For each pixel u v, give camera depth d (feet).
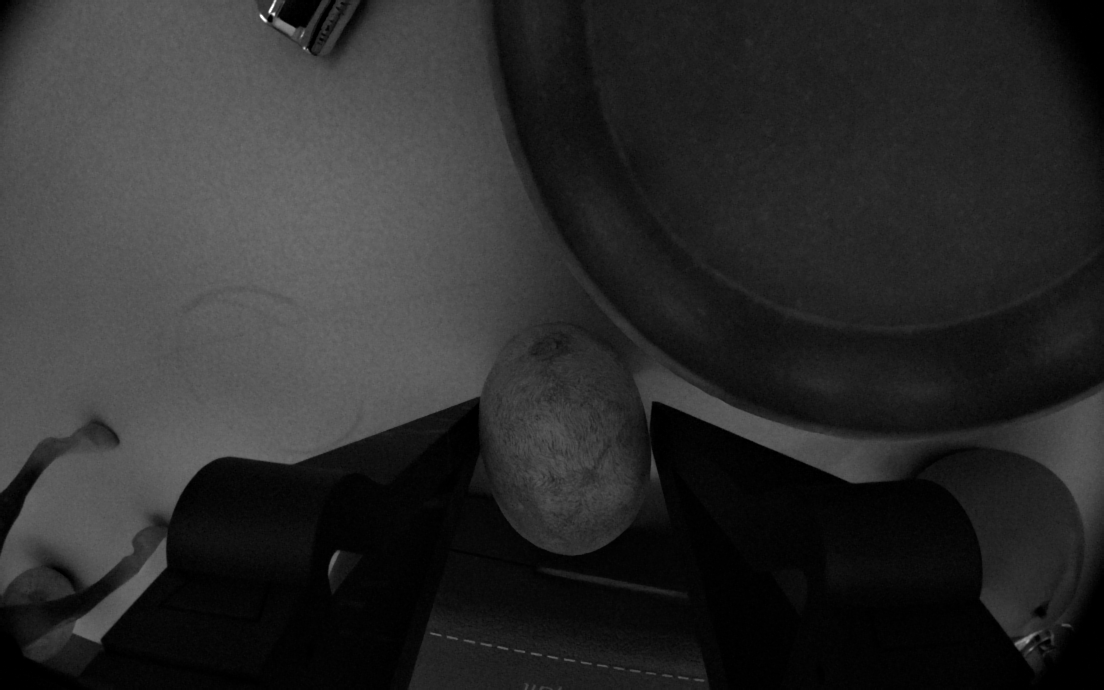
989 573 0.366
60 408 0.582
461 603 0.462
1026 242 0.362
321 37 0.338
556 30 0.314
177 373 0.531
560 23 0.314
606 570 0.506
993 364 0.381
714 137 0.356
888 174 0.353
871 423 0.379
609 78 0.344
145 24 0.363
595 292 0.341
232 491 0.207
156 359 0.525
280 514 0.200
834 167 0.355
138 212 0.442
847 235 0.378
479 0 0.265
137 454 0.604
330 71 0.372
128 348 0.522
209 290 0.476
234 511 0.201
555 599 0.473
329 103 0.384
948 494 0.196
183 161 0.416
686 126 0.354
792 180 0.363
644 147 0.364
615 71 0.342
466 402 0.417
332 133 0.395
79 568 0.772
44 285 0.493
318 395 0.525
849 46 0.317
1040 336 0.371
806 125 0.344
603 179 0.360
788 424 0.378
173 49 0.371
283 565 0.194
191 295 0.481
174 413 0.561
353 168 0.407
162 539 0.655
